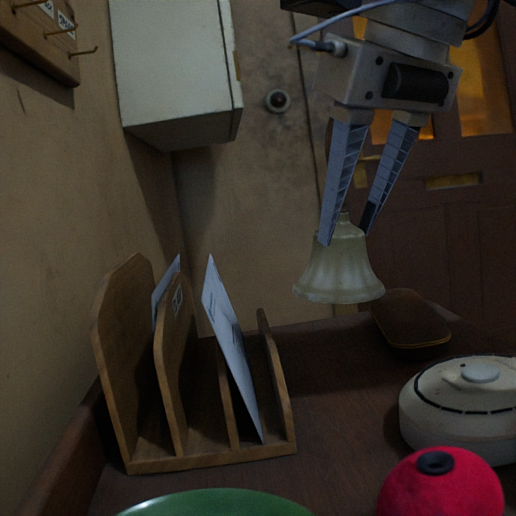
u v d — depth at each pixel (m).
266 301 1.760
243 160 1.681
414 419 0.284
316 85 0.308
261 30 1.617
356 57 0.277
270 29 1.619
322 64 0.300
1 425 0.264
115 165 0.732
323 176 1.691
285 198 1.711
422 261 1.792
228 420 0.305
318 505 0.253
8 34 0.310
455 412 0.266
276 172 1.696
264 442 0.314
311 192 1.715
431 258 1.793
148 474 0.308
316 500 0.258
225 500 0.225
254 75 1.640
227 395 0.302
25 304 0.338
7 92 0.341
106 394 0.297
